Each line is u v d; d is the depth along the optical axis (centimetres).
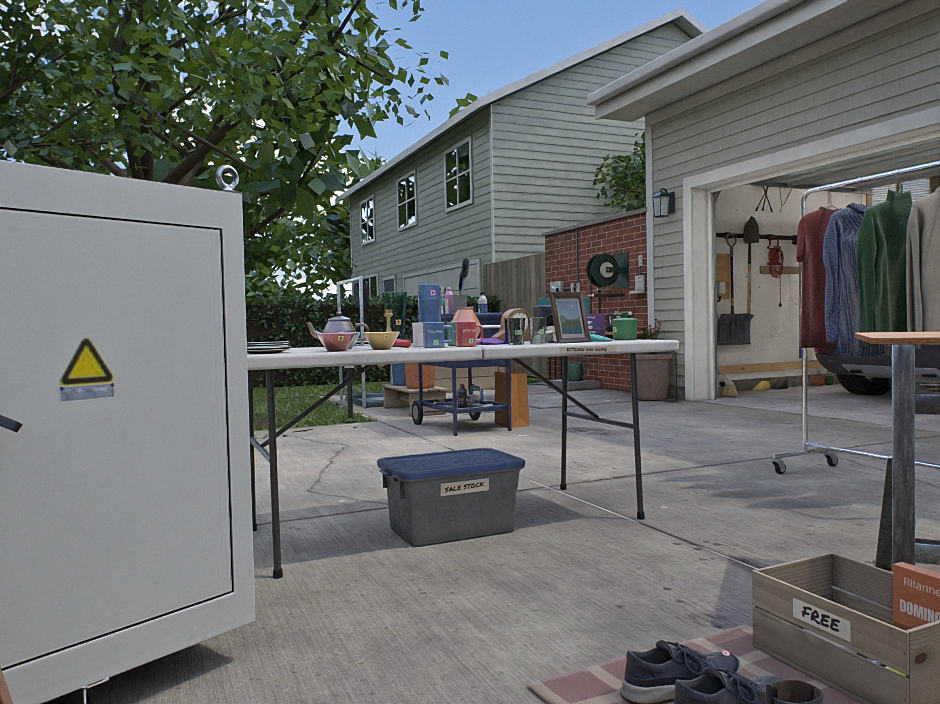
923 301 305.5
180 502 163.0
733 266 804.3
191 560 165.1
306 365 234.2
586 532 281.3
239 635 193.8
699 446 465.0
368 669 173.0
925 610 162.1
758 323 821.4
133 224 154.6
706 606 206.5
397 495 278.1
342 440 521.0
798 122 597.7
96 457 148.8
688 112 716.6
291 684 166.6
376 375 1057.0
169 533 161.0
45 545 141.4
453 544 269.7
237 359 174.2
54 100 816.6
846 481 358.1
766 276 825.0
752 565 240.0
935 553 184.0
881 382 740.2
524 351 267.2
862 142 542.1
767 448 452.7
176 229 162.1
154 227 158.1
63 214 145.4
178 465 162.6
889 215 330.0
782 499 325.5
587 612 204.1
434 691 162.0
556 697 156.3
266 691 163.6
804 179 745.5
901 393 185.8
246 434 176.2
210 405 168.7
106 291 150.3
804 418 385.3
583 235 897.7
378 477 391.4
